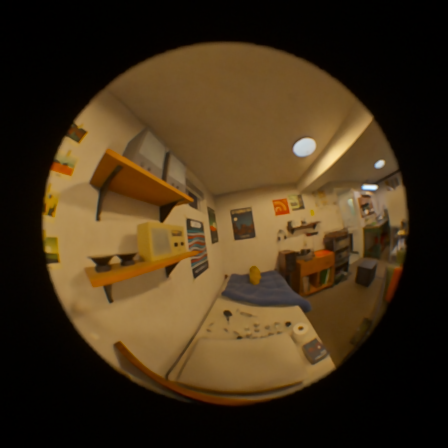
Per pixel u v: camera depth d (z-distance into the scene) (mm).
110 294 163
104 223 237
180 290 627
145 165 301
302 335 266
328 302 778
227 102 380
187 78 159
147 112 295
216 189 1772
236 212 1946
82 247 125
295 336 291
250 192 1926
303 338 258
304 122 451
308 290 1167
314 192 1638
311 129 499
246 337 447
